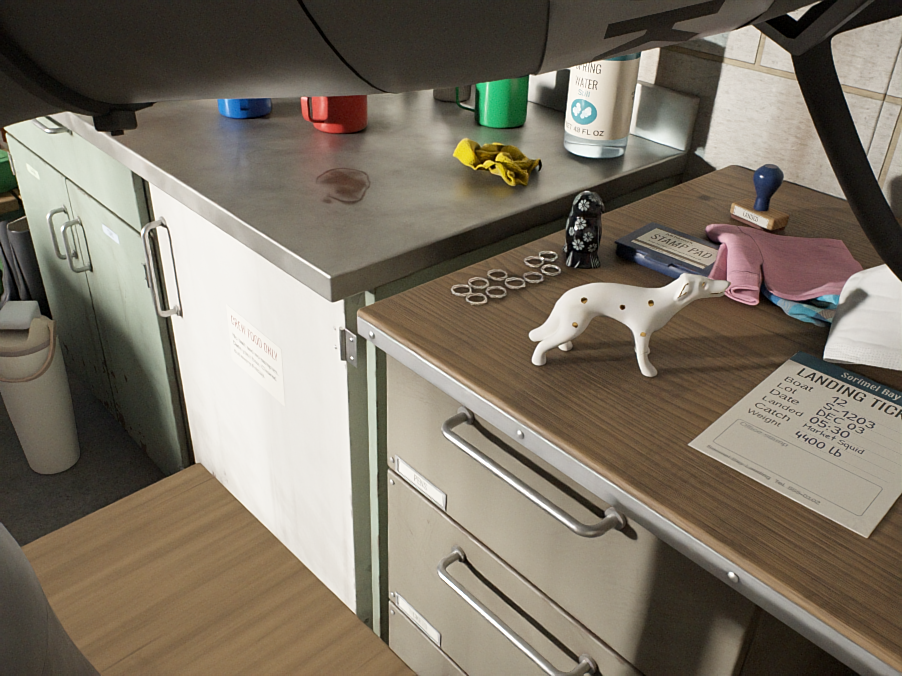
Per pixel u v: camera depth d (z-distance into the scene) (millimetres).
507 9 106
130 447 1990
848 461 646
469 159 1122
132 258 1462
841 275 896
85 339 1887
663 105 1250
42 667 253
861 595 535
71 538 511
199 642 450
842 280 881
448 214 1028
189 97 154
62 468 1897
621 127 1191
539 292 865
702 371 749
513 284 878
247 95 146
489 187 1107
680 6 113
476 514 845
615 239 981
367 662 442
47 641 262
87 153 1455
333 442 1124
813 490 617
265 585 484
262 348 1195
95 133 1270
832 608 525
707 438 665
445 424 777
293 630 458
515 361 753
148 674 432
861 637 508
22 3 133
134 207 1370
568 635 795
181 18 117
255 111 1315
